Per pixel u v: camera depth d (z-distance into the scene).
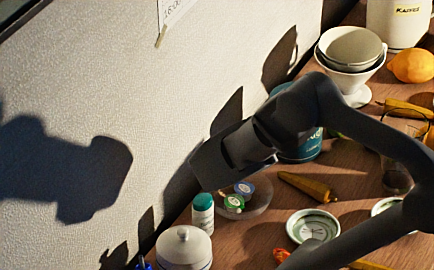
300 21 2.409
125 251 1.996
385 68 2.445
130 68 1.800
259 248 2.038
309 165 2.207
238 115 2.265
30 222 1.674
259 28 2.220
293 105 1.599
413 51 2.370
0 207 1.588
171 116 1.990
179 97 1.995
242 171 1.802
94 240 1.876
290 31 2.375
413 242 2.048
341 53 2.354
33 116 1.590
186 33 1.940
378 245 1.669
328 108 1.593
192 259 1.920
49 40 1.566
